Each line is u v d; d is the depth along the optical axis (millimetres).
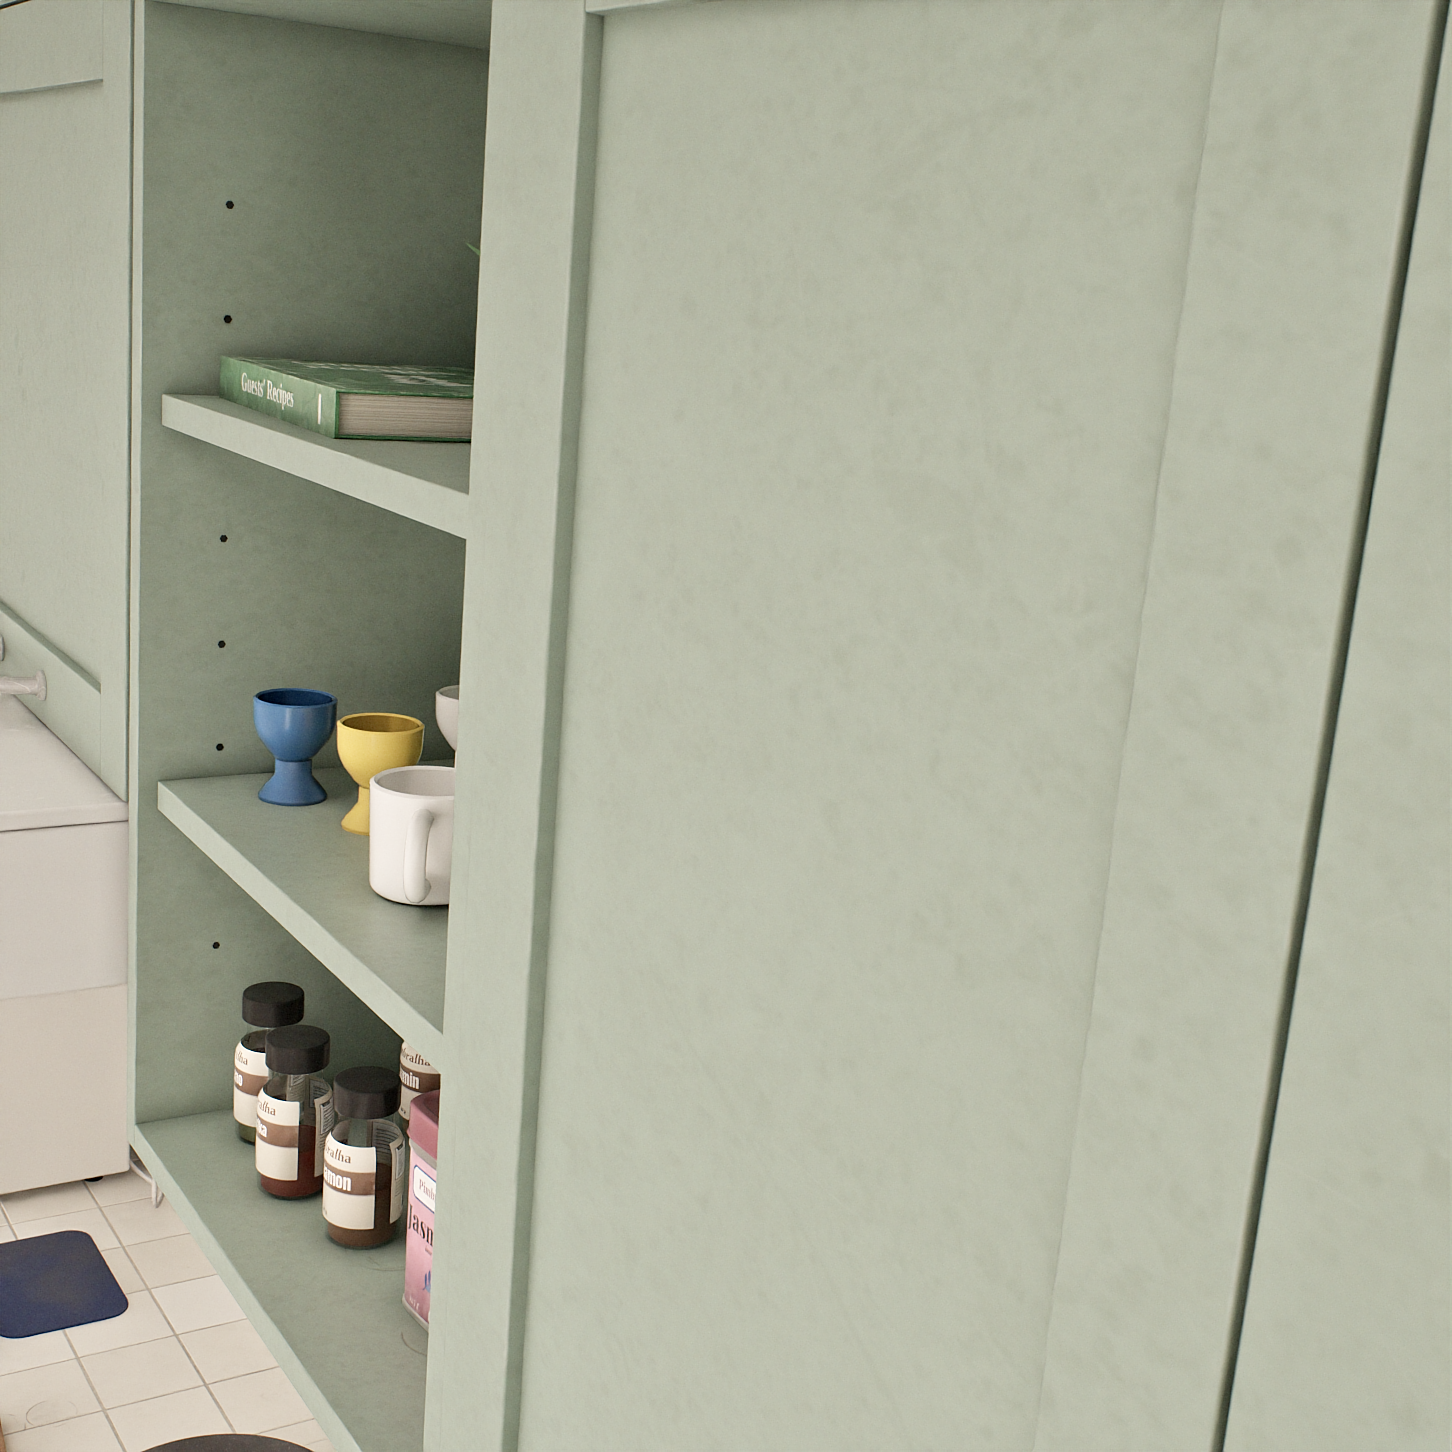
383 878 966
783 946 576
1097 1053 452
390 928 933
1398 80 366
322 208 1121
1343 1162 392
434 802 949
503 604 706
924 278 502
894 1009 531
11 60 1292
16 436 1378
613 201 636
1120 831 441
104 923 1180
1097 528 453
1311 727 392
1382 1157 384
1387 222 370
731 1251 612
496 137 693
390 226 1146
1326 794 391
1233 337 404
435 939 923
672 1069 637
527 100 666
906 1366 536
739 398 579
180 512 1118
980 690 492
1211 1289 425
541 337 668
